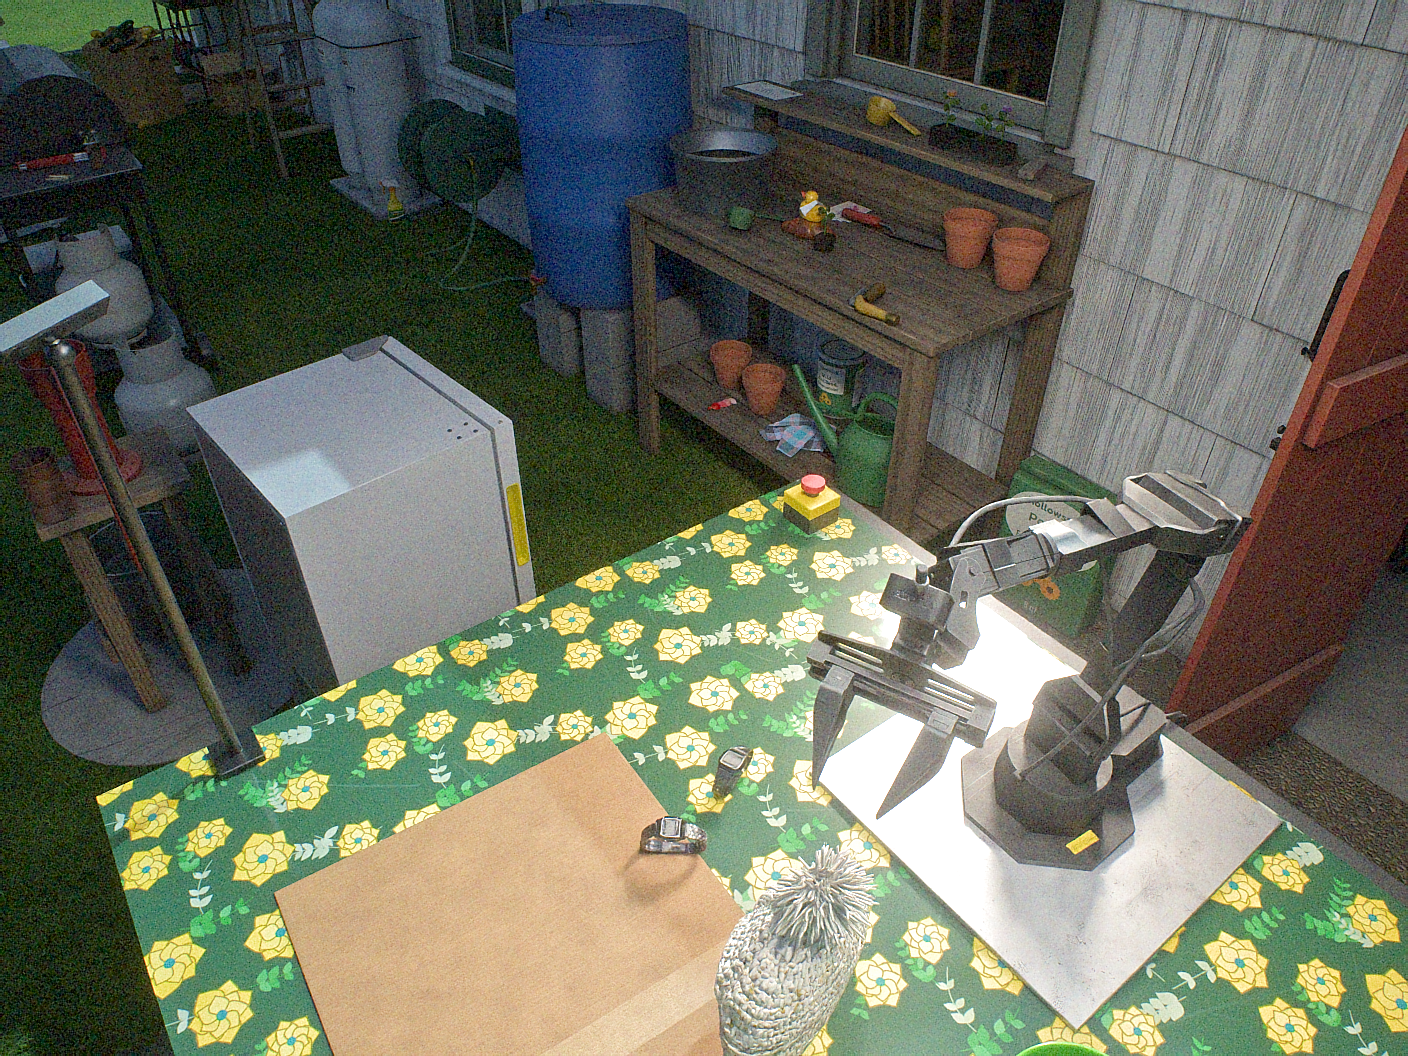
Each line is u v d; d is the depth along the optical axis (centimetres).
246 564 206.3
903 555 157.9
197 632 256.8
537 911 107.5
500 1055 94.9
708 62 314.9
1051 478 244.7
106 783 215.5
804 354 333.4
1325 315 142.3
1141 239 219.2
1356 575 193.0
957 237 233.6
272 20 644.3
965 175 251.5
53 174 292.3
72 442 198.8
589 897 108.9
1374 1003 98.4
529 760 124.7
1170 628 96.2
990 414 276.0
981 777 120.6
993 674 135.8
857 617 146.2
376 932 105.2
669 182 309.1
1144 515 91.4
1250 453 218.2
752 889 110.2
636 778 122.2
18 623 258.7
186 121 658.2
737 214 253.4
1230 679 189.7
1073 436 255.9
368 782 121.7
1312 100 179.8
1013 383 265.6
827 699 74.7
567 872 111.5
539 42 280.4
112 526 253.9
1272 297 200.2
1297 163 186.1
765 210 270.9
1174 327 221.4
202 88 730.6
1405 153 119.8
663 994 100.1
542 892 109.4
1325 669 210.1
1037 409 250.5
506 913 107.3
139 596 242.9
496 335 395.6
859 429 251.0
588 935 105.3
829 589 151.3
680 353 351.2
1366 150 175.5
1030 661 137.8
